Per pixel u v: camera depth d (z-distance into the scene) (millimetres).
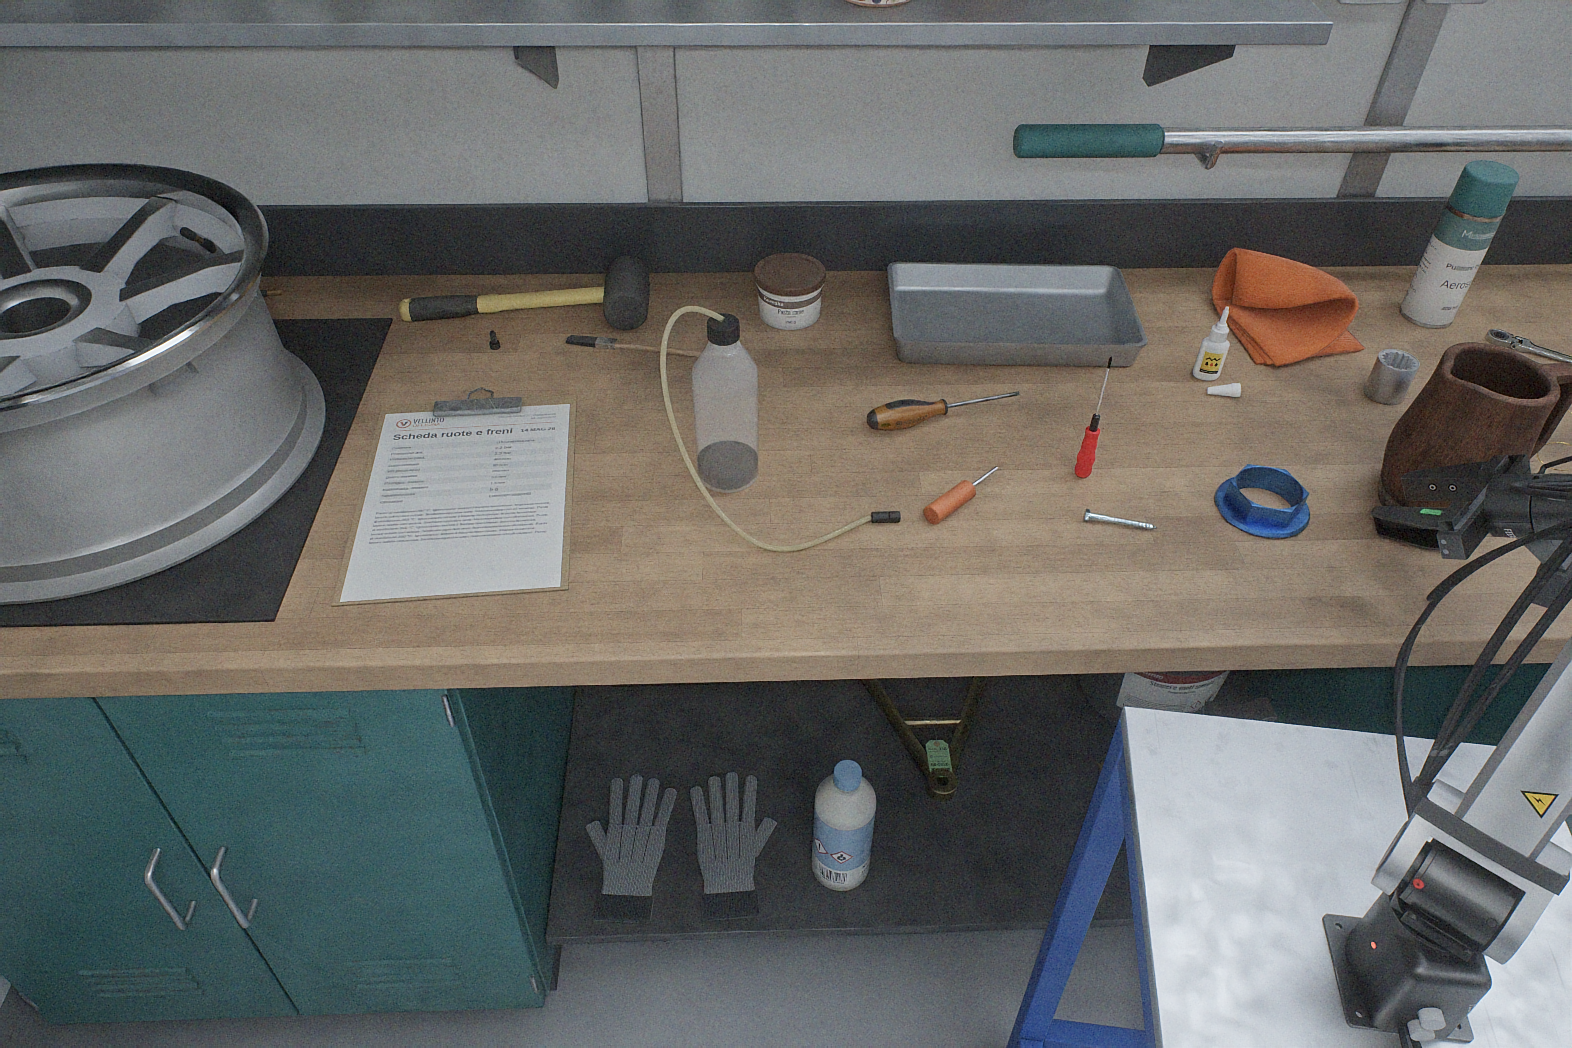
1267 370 1399
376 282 1521
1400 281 1557
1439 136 1403
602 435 1288
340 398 1326
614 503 1204
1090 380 1378
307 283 1517
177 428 1083
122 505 1079
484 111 1413
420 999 1594
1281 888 925
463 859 1349
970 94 1423
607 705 1912
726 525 1182
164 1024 1687
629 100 1411
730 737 1868
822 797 1559
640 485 1226
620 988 1736
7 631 1063
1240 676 1976
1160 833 961
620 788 1783
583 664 1051
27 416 978
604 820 1750
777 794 1789
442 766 1220
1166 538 1176
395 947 1489
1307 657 1087
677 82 1398
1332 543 1174
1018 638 1073
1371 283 1552
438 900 1411
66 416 994
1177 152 1404
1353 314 1394
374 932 1459
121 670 1032
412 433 1281
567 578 1118
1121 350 1374
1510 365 1133
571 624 1078
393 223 1481
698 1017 1705
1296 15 1114
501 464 1244
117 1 1099
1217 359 1355
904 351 1381
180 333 1025
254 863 1336
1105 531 1182
